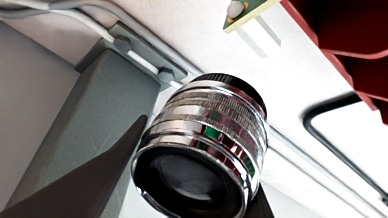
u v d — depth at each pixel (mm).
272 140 263
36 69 212
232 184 88
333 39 114
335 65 136
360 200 322
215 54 187
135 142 95
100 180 74
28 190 136
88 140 160
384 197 302
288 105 216
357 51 102
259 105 115
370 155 252
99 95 174
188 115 92
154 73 207
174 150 89
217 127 88
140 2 164
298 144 260
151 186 104
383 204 319
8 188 176
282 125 240
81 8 176
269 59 181
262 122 108
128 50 186
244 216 107
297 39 164
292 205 387
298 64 180
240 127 94
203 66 198
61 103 216
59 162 145
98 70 180
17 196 149
